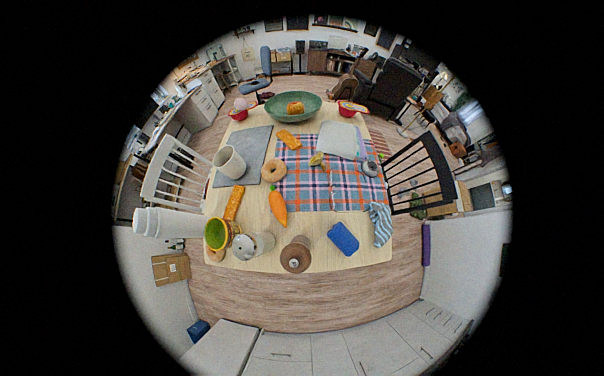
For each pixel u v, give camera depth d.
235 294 0.890
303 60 1.243
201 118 0.946
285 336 0.804
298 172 0.332
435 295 0.732
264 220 0.307
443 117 1.285
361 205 0.328
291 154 0.340
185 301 0.670
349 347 0.582
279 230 0.306
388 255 0.313
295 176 0.330
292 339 0.730
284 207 0.282
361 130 0.382
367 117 1.354
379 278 1.008
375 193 0.338
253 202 0.312
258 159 0.327
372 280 1.002
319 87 1.454
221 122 1.204
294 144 0.331
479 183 0.899
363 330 0.769
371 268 1.021
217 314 0.807
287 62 1.260
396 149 1.284
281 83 1.449
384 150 1.247
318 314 0.919
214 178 0.309
